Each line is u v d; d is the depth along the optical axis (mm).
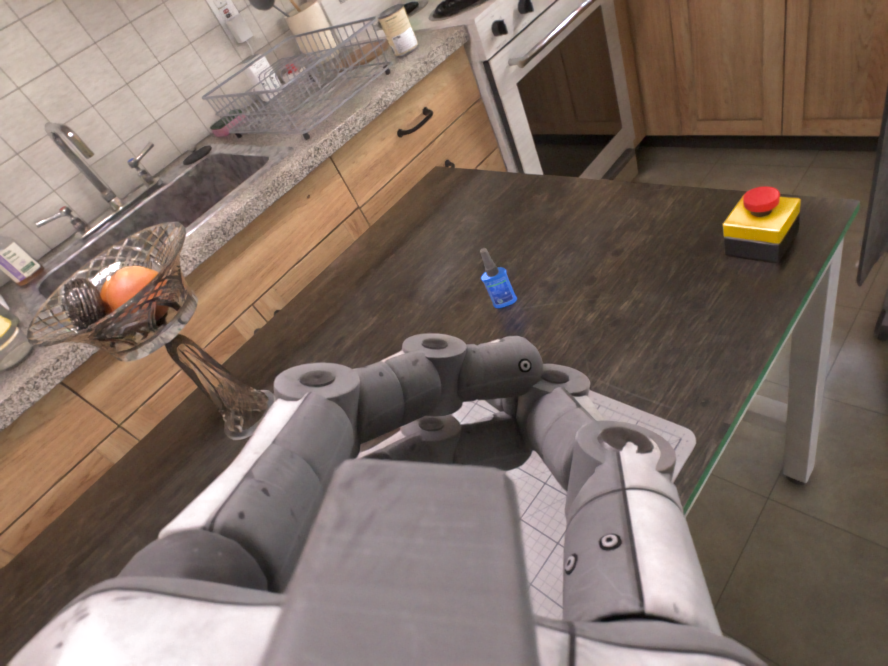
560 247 899
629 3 1838
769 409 1083
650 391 645
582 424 120
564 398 131
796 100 1723
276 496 78
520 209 1025
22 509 970
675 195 875
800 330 868
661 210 863
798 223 713
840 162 1785
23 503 969
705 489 1241
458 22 1370
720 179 1962
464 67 1419
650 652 52
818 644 979
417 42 1376
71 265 1298
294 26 1583
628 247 833
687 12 1743
